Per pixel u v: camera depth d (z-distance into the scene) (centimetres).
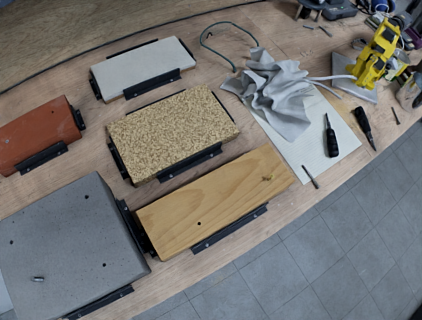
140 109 58.6
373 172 165.6
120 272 38.0
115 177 54.6
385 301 129.2
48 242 38.2
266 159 52.3
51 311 33.6
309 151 62.4
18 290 33.9
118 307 44.0
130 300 44.8
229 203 47.8
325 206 151.5
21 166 50.8
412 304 128.7
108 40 68.1
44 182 52.0
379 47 53.4
